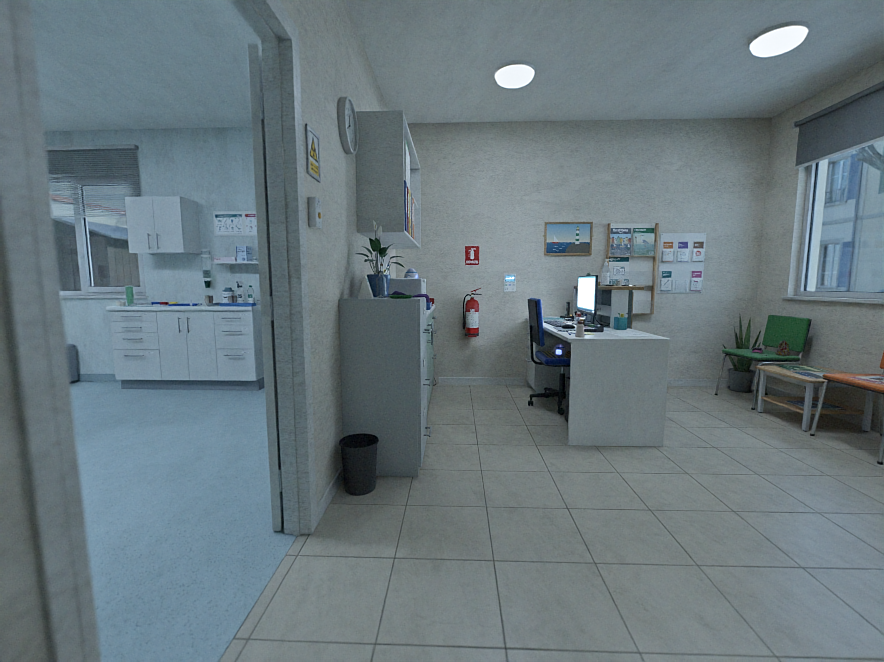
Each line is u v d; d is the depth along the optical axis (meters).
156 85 3.395
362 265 2.836
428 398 3.282
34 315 0.612
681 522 1.895
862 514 1.950
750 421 3.280
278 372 1.731
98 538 1.780
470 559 1.646
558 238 4.288
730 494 2.145
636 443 2.785
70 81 3.316
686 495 2.137
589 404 2.767
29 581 0.616
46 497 0.630
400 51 2.915
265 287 1.699
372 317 2.255
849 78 3.260
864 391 3.140
